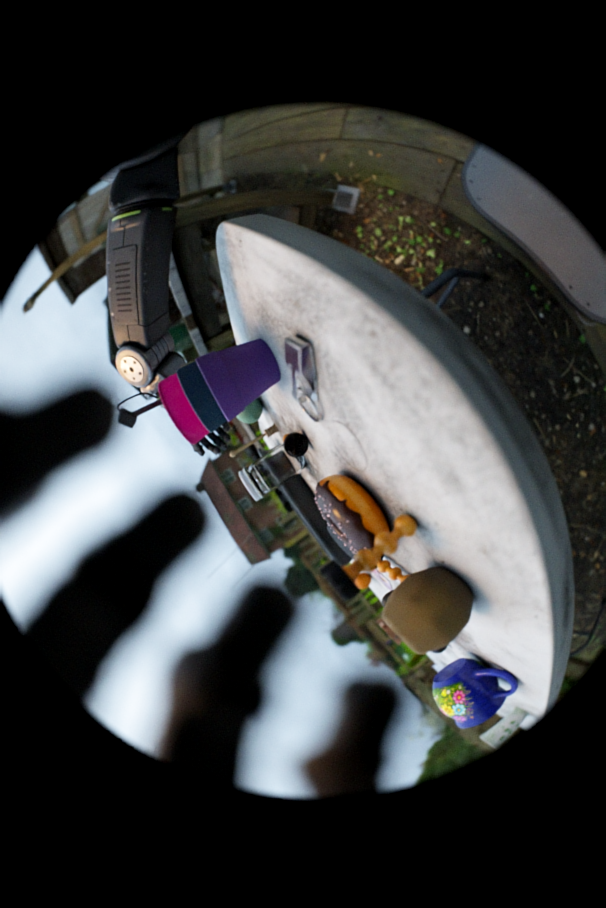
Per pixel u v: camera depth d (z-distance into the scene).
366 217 0.503
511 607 0.076
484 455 0.069
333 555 0.456
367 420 0.135
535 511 0.058
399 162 0.189
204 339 0.831
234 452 0.406
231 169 0.523
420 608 0.111
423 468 0.110
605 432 0.212
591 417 0.257
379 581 0.433
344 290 0.082
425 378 0.077
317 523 0.483
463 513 0.096
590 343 0.172
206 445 0.350
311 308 0.111
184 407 0.173
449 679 0.134
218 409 0.196
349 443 0.178
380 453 0.143
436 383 0.074
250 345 0.203
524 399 0.494
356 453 0.177
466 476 0.083
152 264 0.109
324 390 0.162
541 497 0.061
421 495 0.125
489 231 0.234
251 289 0.158
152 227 0.073
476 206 0.133
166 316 0.184
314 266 0.085
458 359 0.073
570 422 0.345
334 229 0.658
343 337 0.106
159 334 0.186
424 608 0.110
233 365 0.190
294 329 0.143
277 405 0.322
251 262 0.126
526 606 0.063
